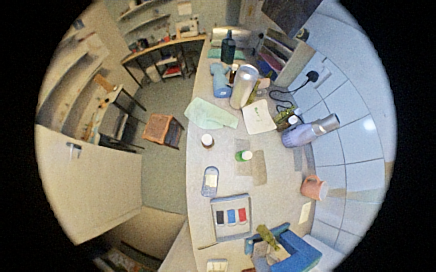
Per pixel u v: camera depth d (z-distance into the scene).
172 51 1.324
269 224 0.178
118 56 0.701
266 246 0.110
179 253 0.243
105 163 0.452
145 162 1.068
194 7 0.513
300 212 0.177
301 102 0.332
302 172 0.243
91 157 0.301
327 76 0.139
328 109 0.181
